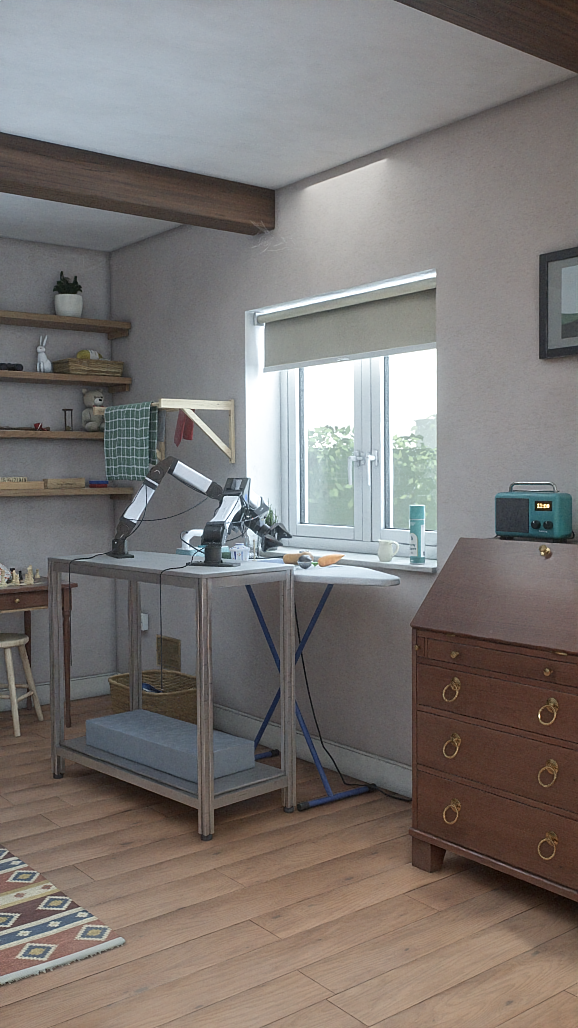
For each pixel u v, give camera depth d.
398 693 3.853
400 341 3.902
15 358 5.247
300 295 4.245
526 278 3.305
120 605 5.604
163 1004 2.344
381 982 2.435
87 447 5.520
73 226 4.973
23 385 5.279
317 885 3.009
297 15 2.693
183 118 3.469
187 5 2.630
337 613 4.124
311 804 3.689
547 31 2.353
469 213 3.489
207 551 3.600
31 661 5.351
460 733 2.969
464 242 3.512
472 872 3.096
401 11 2.675
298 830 3.471
